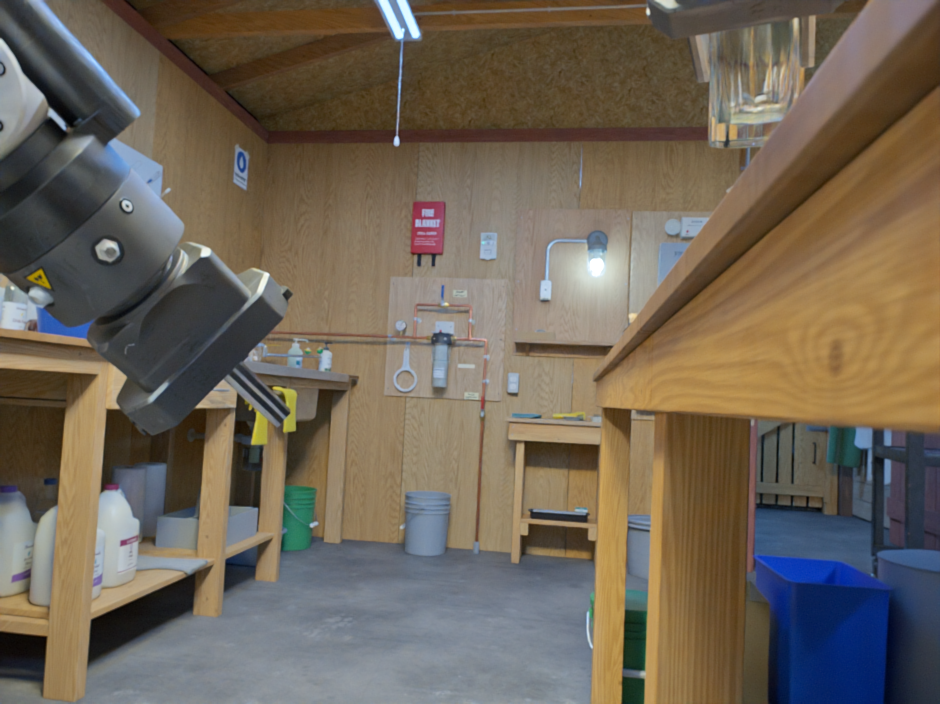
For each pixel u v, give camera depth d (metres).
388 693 1.919
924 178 0.132
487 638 2.402
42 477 2.473
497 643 2.357
